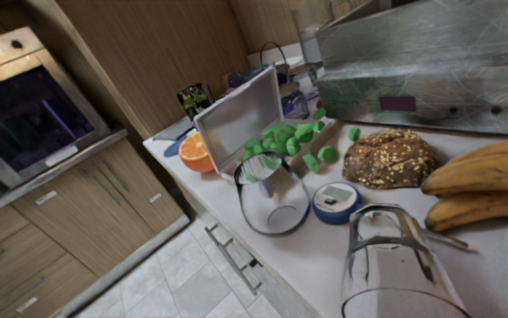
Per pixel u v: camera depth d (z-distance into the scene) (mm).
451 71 287
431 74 305
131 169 1607
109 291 1719
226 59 1151
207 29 1072
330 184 325
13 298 1413
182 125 947
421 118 347
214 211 417
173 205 1826
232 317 1206
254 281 987
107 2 861
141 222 1723
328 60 446
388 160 304
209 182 506
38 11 1621
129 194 1635
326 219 291
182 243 1828
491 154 223
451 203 229
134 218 1690
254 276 831
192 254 1688
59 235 1468
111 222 1613
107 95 1940
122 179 1590
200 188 501
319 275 250
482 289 189
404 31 326
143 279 1680
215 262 1544
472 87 281
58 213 1440
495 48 269
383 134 333
